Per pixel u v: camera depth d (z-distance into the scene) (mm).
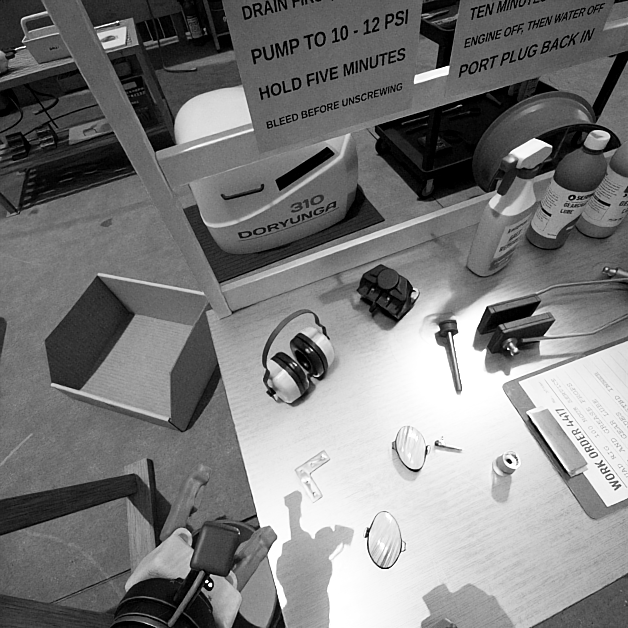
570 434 584
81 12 364
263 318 787
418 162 2118
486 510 540
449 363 683
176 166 519
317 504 568
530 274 782
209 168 539
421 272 816
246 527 956
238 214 1811
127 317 1873
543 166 1682
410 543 526
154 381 1640
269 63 462
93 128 2515
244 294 777
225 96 1668
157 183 523
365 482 580
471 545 517
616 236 819
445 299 767
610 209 758
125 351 1751
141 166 498
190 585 222
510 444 590
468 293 770
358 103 545
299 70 481
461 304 756
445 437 607
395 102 565
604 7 569
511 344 645
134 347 1759
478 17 513
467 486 561
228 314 794
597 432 582
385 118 582
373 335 735
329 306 787
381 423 632
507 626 463
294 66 475
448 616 475
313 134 557
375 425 631
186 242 617
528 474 562
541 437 588
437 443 590
